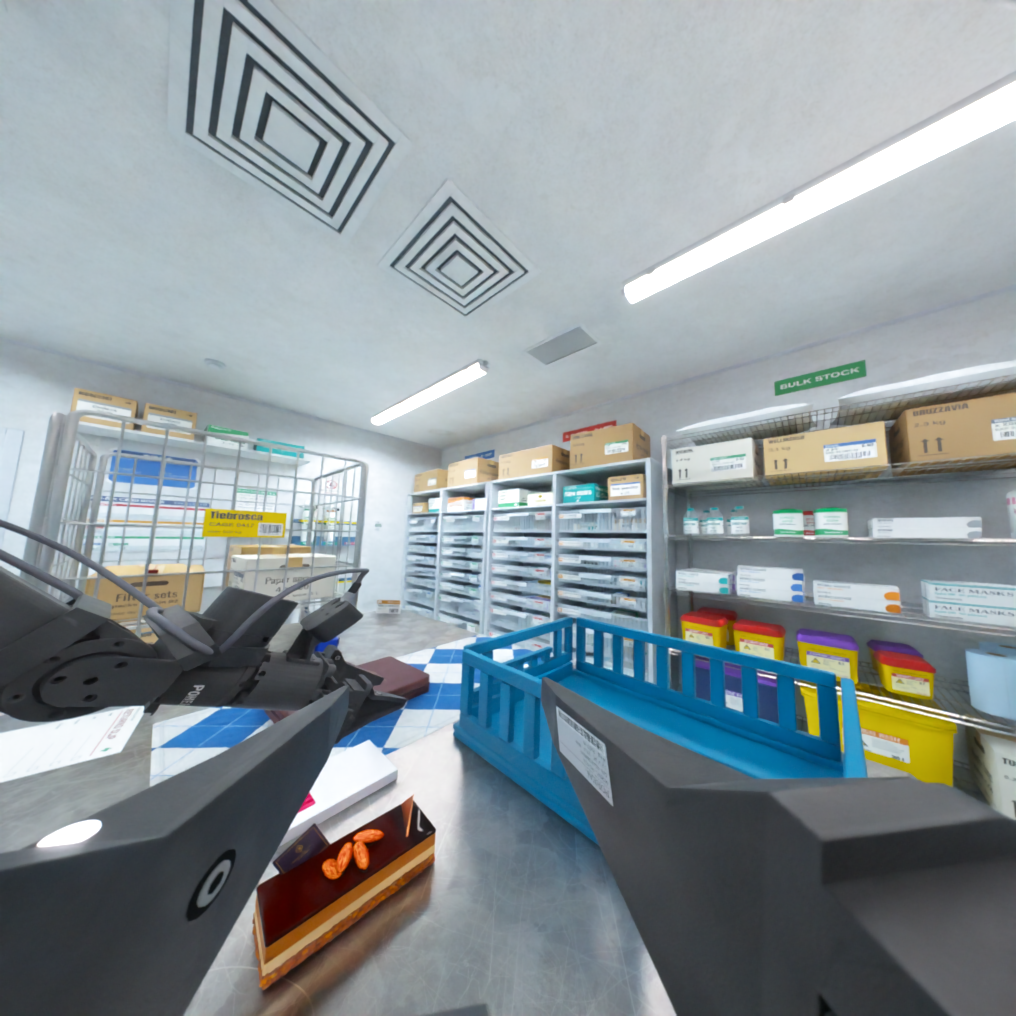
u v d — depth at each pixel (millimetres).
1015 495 1134
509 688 389
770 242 1204
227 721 480
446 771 388
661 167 969
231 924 55
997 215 1090
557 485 2342
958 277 1345
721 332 1728
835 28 701
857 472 1287
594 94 813
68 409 2071
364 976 206
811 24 697
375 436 3544
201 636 243
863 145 906
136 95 832
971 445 1147
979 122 801
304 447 2801
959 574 1406
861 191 963
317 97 827
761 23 697
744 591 1546
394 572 3630
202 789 52
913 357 1556
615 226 1155
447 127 884
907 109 829
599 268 1335
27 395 1964
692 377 2204
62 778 365
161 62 772
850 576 1625
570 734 83
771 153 929
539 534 2934
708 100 820
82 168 1003
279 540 2860
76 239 1249
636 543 2000
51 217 1163
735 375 2049
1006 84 764
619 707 526
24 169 1009
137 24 715
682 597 2127
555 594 2259
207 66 770
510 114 855
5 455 1893
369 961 214
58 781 361
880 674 1294
